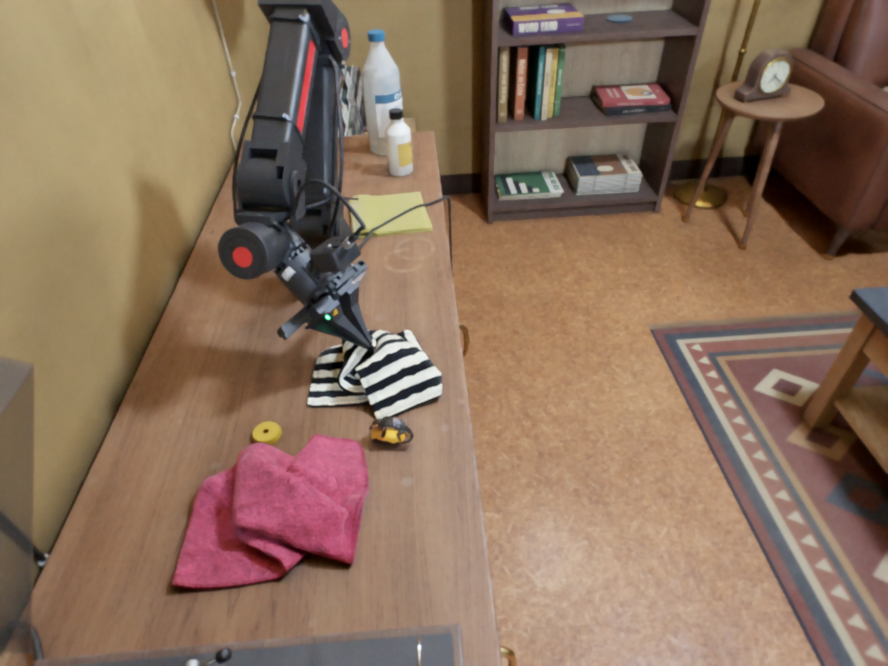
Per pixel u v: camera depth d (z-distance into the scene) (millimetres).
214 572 607
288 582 601
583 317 2128
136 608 588
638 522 1512
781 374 1877
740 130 2736
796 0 2387
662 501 1555
